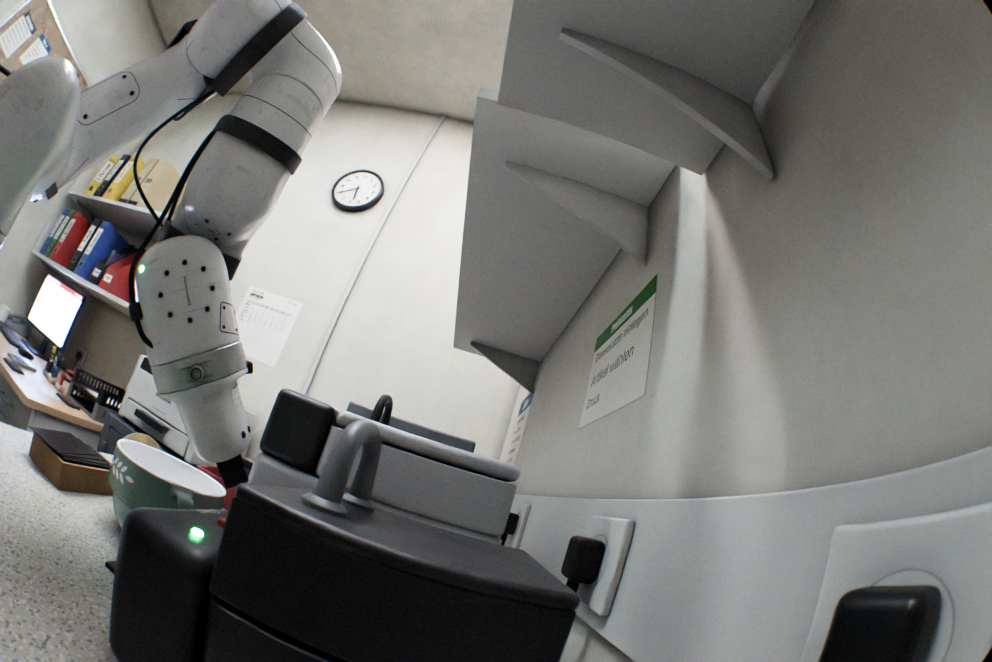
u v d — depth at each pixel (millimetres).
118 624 83
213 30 199
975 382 54
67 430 778
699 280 321
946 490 52
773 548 129
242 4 192
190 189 228
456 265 1718
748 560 142
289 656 96
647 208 512
